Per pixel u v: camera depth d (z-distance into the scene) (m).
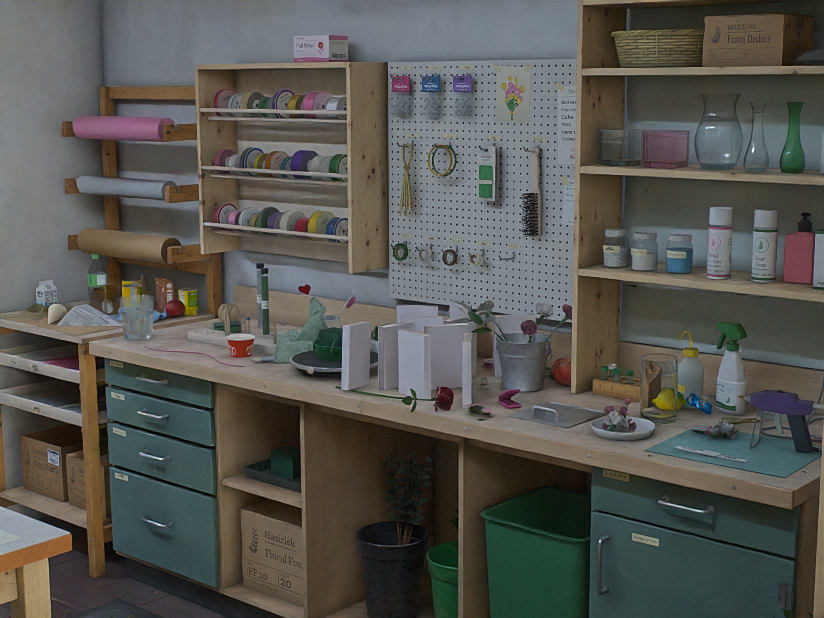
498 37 4.051
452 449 4.376
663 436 3.284
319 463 3.997
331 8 4.497
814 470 2.994
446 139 4.195
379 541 4.168
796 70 3.165
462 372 3.816
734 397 3.481
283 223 4.560
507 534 3.501
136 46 5.221
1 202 5.083
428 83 4.179
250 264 4.948
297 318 4.780
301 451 3.948
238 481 4.235
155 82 5.173
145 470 4.477
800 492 2.874
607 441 3.241
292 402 3.975
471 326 3.927
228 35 4.857
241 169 4.619
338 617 4.087
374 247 4.395
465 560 3.585
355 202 4.299
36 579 2.644
